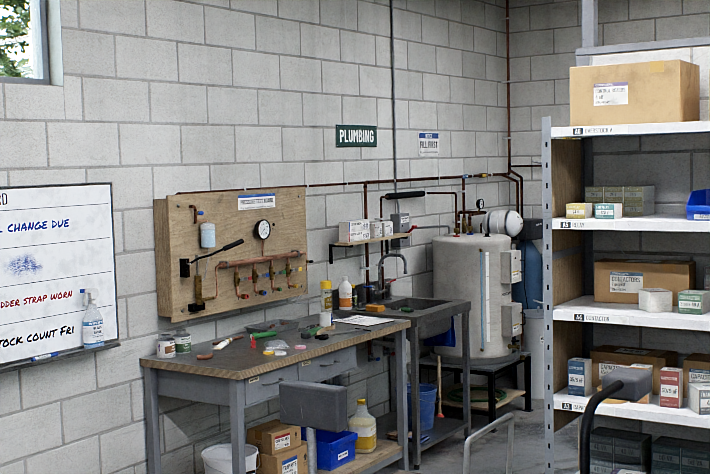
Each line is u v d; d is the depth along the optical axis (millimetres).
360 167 5985
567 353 3785
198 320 4794
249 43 5068
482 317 6275
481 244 6275
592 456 3796
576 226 3467
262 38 5156
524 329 7017
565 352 3767
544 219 3536
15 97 3865
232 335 4983
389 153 6267
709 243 3635
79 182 4147
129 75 4370
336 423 2117
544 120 3504
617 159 3810
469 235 6587
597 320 3452
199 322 4801
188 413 4749
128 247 4391
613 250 3851
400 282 6421
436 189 6806
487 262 6290
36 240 3948
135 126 4410
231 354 4486
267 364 4274
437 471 5467
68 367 4119
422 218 6647
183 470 4729
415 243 6575
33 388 3970
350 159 5891
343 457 5041
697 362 3504
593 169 3870
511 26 7697
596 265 3704
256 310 5172
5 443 3862
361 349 6046
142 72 4437
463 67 7104
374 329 5051
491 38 7489
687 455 3568
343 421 2130
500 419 3364
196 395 4344
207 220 4572
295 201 5212
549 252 3536
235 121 4991
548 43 7533
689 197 3307
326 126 5672
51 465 4056
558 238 3677
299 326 5204
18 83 3874
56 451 4077
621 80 3402
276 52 5260
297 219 5231
